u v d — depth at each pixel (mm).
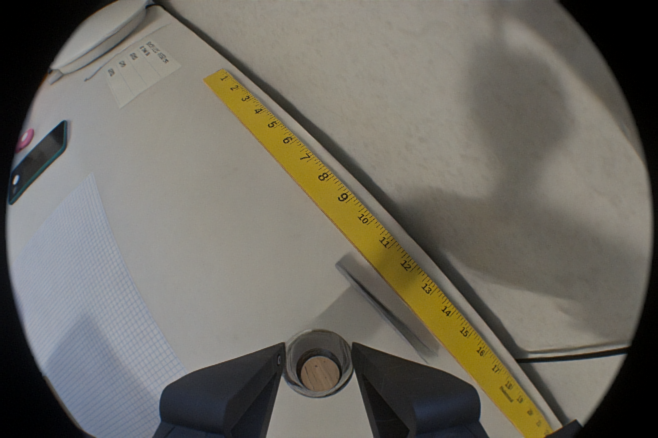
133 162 243
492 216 170
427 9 107
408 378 78
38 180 226
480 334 210
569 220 116
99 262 204
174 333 193
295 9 180
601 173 85
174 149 251
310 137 264
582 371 148
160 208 228
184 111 269
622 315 98
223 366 86
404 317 212
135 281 203
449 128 156
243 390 71
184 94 278
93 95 279
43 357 157
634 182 68
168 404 55
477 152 150
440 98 146
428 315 209
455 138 158
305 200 241
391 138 209
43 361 155
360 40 160
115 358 176
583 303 128
